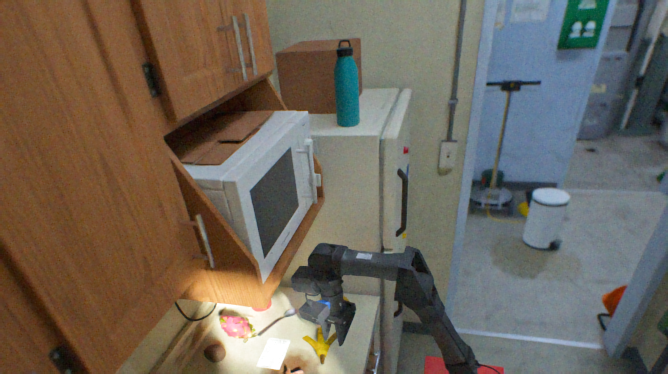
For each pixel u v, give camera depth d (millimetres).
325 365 1246
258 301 875
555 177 3918
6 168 419
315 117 1365
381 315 1617
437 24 1539
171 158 707
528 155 3856
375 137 1172
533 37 3294
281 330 1387
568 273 2932
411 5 1523
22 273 447
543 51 3334
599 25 3141
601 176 4196
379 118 1298
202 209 757
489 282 2915
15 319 462
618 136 5095
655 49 4903
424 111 1740
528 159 3878
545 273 2952
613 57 4516
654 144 4794
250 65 861
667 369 1917
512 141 3815
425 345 2466
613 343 2260
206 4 740
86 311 534
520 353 2360
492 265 3079
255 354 1305
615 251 3108
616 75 4608
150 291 661
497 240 3357
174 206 697
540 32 3263
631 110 5363
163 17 631
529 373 2239
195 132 965
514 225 3531
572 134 3644
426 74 1652
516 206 3807
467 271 3041
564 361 2289
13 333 460
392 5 1537
